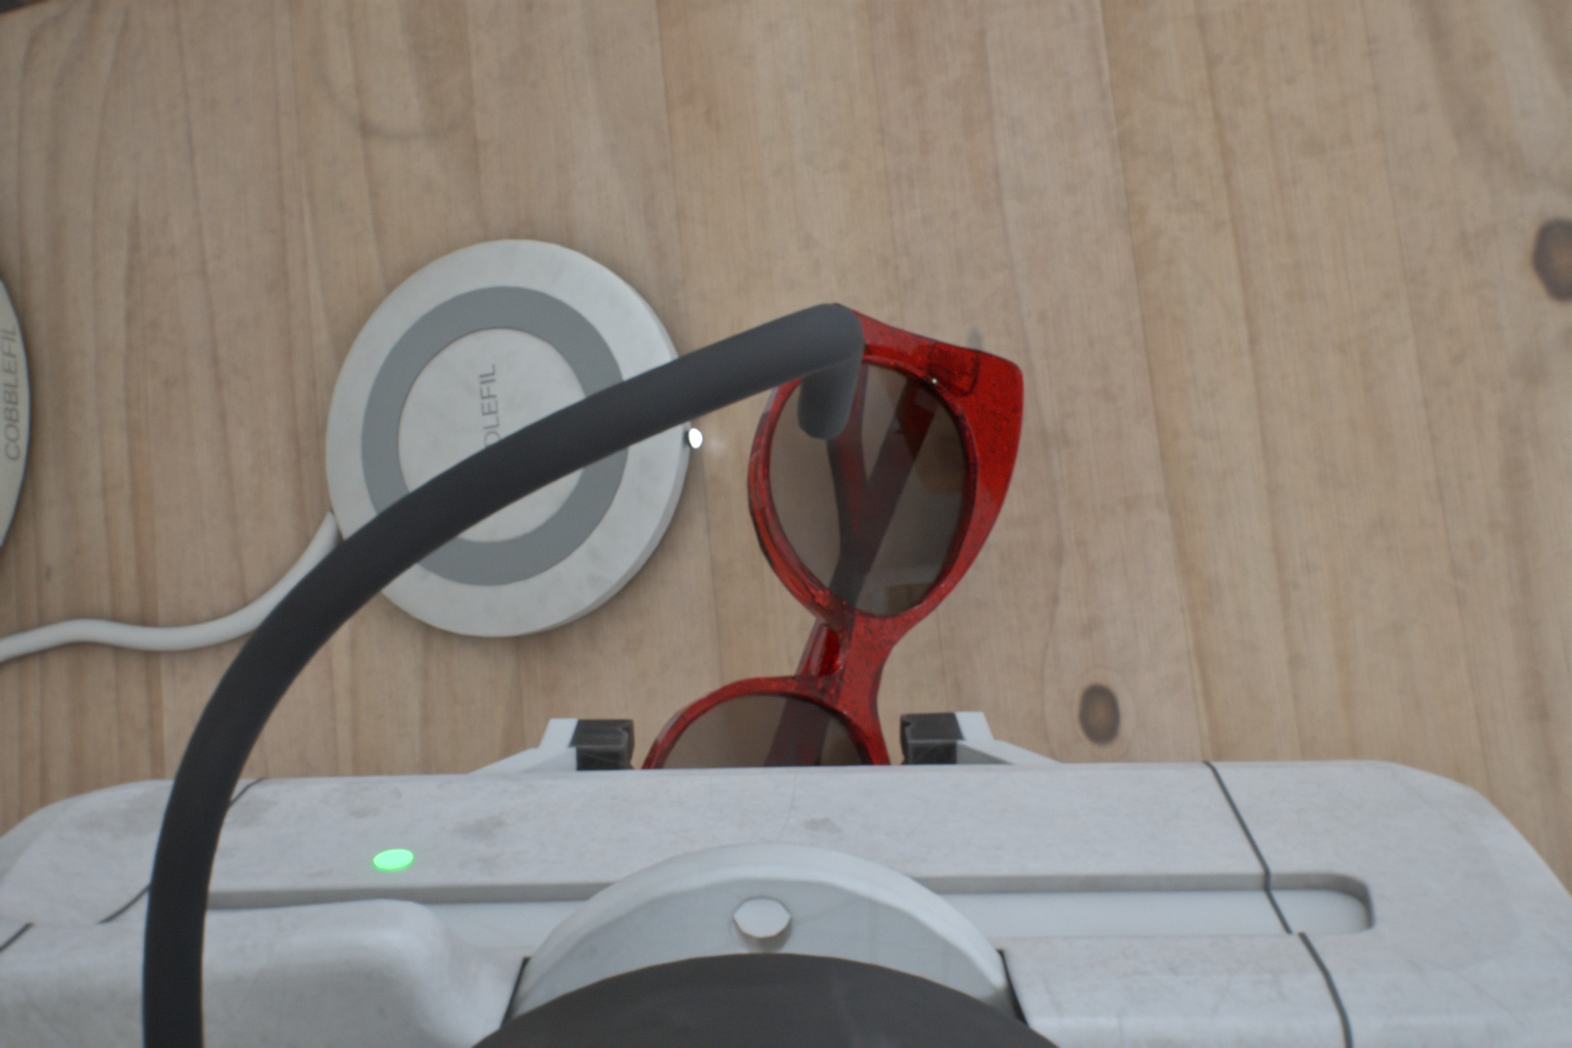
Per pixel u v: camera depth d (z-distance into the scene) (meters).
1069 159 0.341
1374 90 0.322
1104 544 0.330
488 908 0.189
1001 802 0.211
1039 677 0.332
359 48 0.405
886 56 0.357
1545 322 0.307
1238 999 0.162
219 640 0.396
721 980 0.123
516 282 0.371
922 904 0.164
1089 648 0.329
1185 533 0.325
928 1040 0.118
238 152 0.415
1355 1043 0.158
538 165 0.385
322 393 0.399
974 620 0.338
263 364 0.406
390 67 0.402
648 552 0.359
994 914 0.186
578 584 0.358
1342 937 0.175
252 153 0.413
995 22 0.350
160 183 0.422
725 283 0.365
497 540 0.366
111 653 0.412
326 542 0.386
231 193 0.414
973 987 0.165
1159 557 0.326
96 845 0.200
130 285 0.422
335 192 0.403
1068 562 0.332
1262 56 0.330
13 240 0.437
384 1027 0.156
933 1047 0.117
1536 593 0.303
